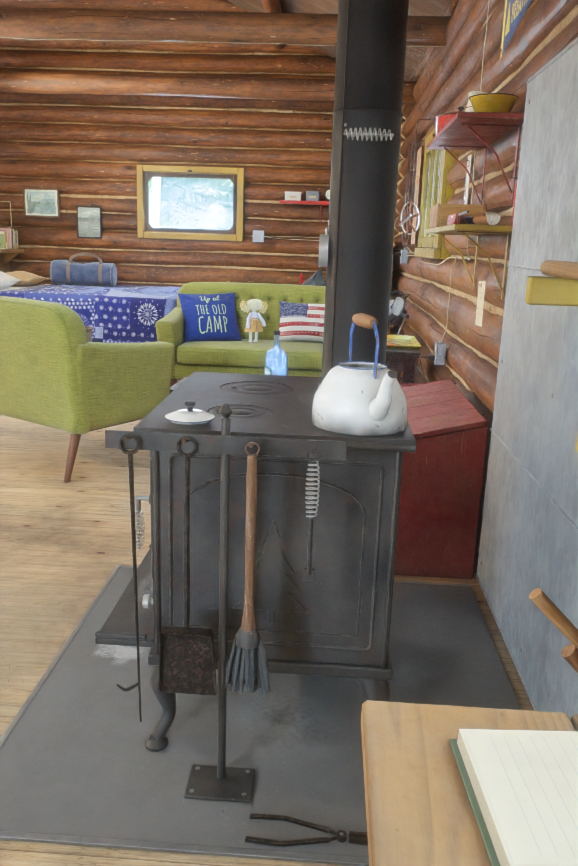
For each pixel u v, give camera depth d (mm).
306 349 4943
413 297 5424
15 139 7243
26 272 6999
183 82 6177
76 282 7006
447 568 2652
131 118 7098
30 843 1437
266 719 1826
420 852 477
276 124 7035
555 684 1675
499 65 2848
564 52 1820
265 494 1562
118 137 7144
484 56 3262
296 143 7071
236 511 1576
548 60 2156
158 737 1704
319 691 1948
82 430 3518
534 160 2061
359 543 1577
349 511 1561
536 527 1878
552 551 1741
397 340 4384
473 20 3433
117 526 3031
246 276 7387
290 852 1428
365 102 1593
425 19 4353
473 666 2090
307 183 7181
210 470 1557
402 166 6767
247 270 7404
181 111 7069
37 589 2468
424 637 2236
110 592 2452
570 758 543
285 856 1418
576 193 1688
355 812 1536
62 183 7278
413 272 5549
